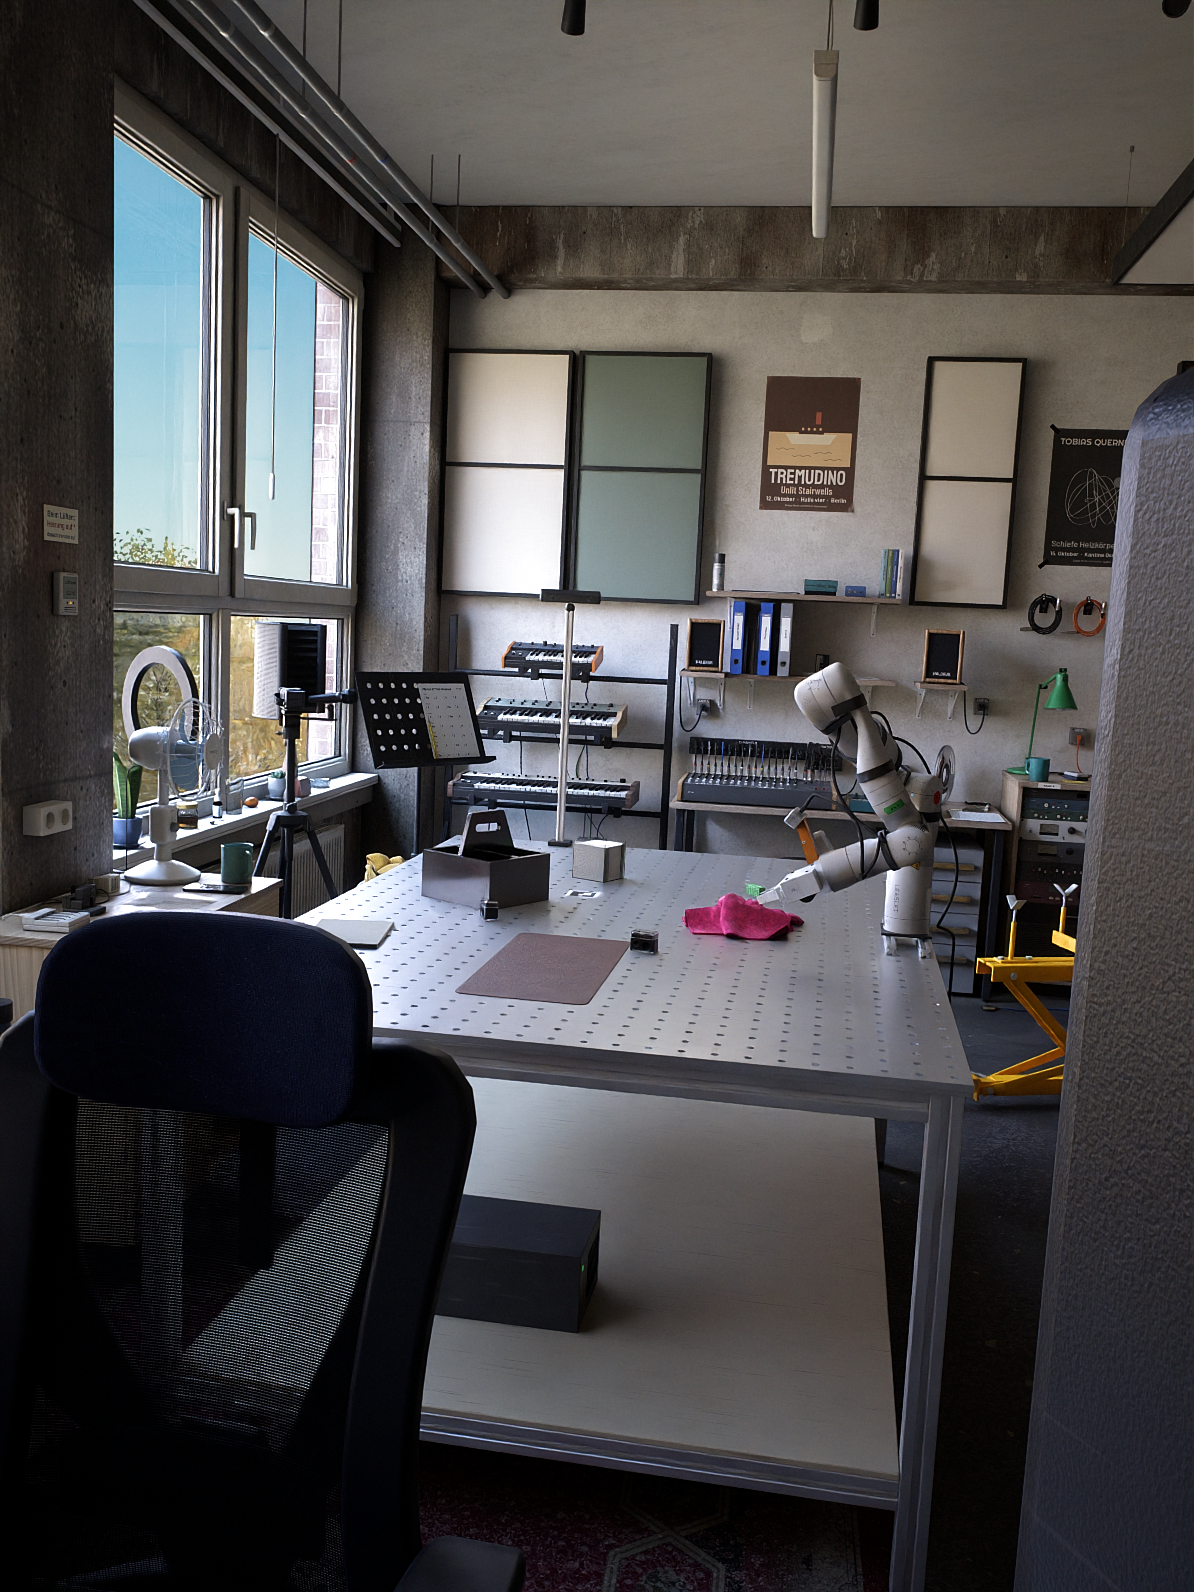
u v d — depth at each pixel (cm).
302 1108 117.6
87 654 338.5
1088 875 14.3
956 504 609.8
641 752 651.5
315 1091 116.6
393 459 624.6
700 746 641.3
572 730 607.7
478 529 643.5
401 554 629.2
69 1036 120.6
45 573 317.7
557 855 377.5
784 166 539.9
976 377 602.1
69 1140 126.7
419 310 614.8
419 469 623.3
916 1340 204.6
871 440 618.9
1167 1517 13.1
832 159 437.7
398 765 459.3
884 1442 215.6
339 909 295.6
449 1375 229.0
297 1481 118.8
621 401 626.6
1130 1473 13.6
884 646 628.7
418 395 619.4
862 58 435.9
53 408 316.6
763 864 378.4
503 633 654.8
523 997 232.5
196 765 360.2
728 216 592.9
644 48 436.0
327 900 568.9
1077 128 486.3
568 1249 245.6
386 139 530.1
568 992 237.0
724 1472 213.0
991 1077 447.0
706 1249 280.0
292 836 405.2
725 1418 220.2
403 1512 114.8
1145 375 598.3
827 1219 297.1
